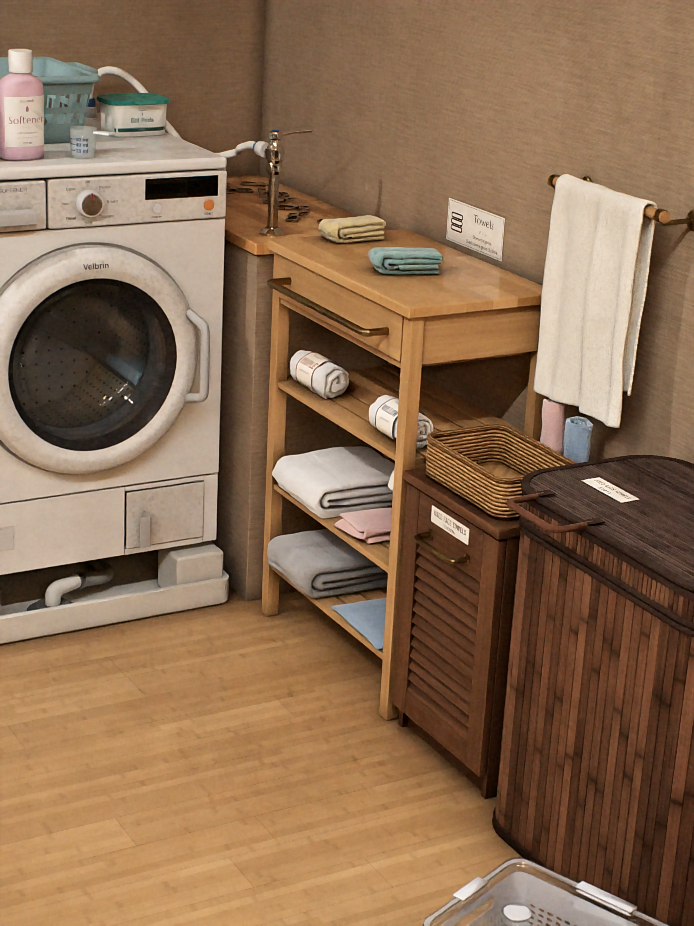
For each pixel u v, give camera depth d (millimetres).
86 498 3607
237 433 3762
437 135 3532
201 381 3532
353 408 3442
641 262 2934
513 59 3271
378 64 3697
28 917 2704
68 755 3172
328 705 3399
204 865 2861
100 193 3396
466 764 3105
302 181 4060
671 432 3007
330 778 3140
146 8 3968
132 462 3631
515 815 2936
